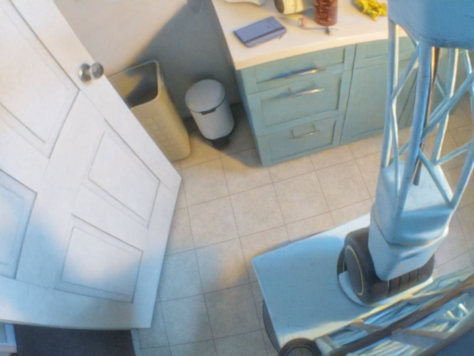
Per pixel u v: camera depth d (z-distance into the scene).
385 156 0.339
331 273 0.582
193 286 1.436
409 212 0.298
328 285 0.573
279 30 0.852
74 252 0.861
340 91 1.088
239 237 1.496
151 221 1.370
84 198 0.904
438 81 0.258
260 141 1.290
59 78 0.739
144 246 1.314
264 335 1.279
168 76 1.522
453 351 0.153
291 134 1.306
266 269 0.612
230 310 1.357
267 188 1.573
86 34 1.144
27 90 0.623
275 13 0.909
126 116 1.103
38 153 0.693
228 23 0.925
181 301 1.415
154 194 1.402
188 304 1.403
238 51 0.856
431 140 1.493
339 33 0.822
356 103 1.175
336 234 0.612
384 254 0.357
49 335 1.436
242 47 0.860
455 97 0.195
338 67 0.966
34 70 0.632
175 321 1.377
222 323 1.337
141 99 1.563
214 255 1.482
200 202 1.611
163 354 1.314
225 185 1.624
